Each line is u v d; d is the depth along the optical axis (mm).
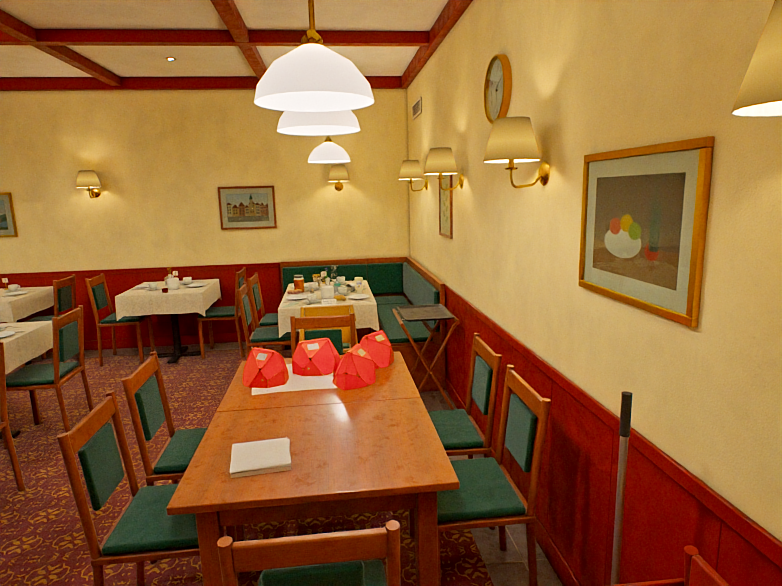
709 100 1242
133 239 5674
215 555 1685
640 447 1570
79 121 5396
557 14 2015
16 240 5540
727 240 1207
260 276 5906
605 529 1836
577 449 2023
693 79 1293
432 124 4456
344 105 1824
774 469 1107
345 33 4002
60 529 2661
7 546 2540
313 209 5835
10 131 5340
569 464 2100
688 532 1394
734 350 1202
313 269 5859
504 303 2804
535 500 1945
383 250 6012
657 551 1536
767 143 1085
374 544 1198
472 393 2746
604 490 1830
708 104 1246
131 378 2271
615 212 1656
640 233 1528
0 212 5462
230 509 1571
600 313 1799
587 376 1914
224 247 5801
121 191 5569
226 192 5685
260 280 5915
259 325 4954
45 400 4395
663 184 1412
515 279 2618
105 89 5321
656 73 1435
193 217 5703
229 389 2483
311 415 2165
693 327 1336
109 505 2858
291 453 1851
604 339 1780
